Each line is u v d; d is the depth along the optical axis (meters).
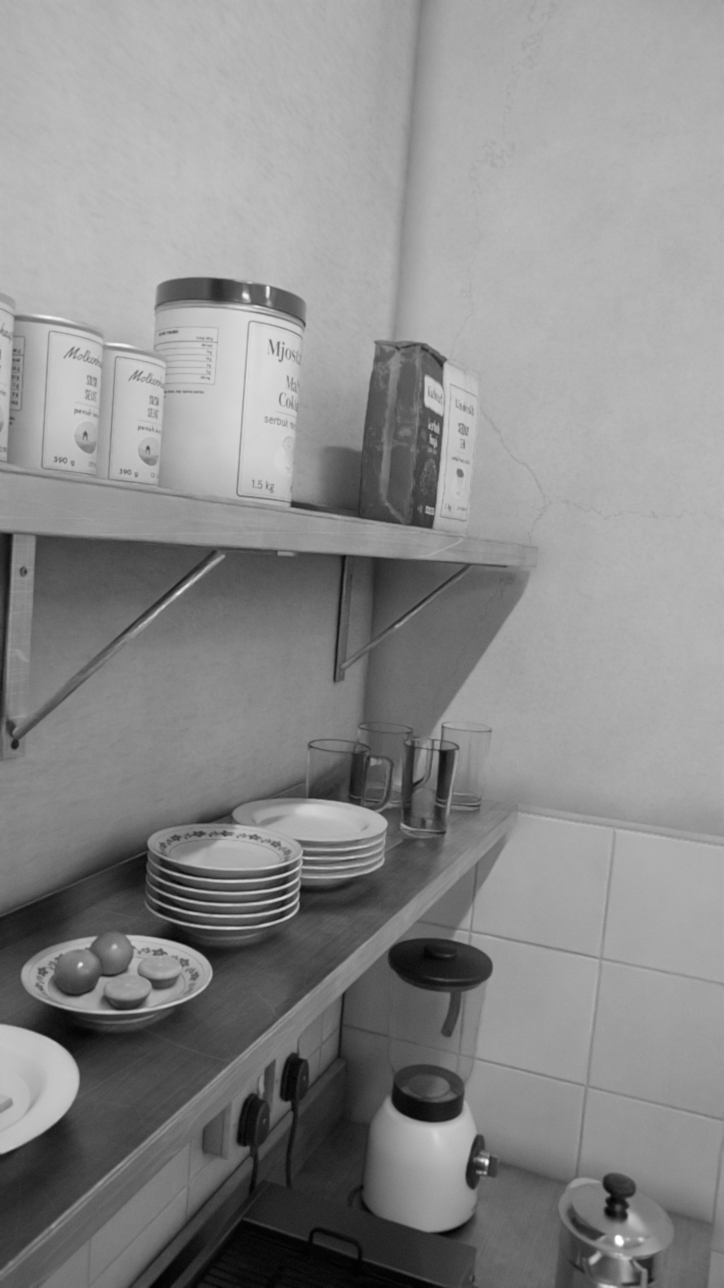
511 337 1.520
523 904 1.558
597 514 1.491
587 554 1.499
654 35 1.424
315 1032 1.575
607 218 1.461
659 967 1.490
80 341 0.630
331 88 1.284
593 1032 1.532
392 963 1.412
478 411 1.459
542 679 1.533
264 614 1.270
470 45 1.516
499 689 1.558
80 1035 0.720
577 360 1.488
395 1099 1.438
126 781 1.024
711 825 1.459
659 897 1.485
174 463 0.823
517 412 1.524
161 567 1.041
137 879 1.040
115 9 0.876
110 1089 0.654
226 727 1.209
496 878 1.571
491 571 1.552
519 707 1.548
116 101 0.891
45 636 0.883
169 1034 0.733
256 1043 0.733
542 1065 1.561
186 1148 1.216
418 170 1.556
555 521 1.513
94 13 0.851
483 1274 1.330
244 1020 0.764
